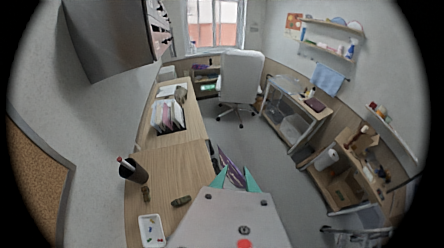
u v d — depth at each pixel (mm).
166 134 607
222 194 85
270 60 1821
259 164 1314
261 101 2064
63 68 111
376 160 408
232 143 1572
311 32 897
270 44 1672
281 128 1509
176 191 311
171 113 599
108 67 230
